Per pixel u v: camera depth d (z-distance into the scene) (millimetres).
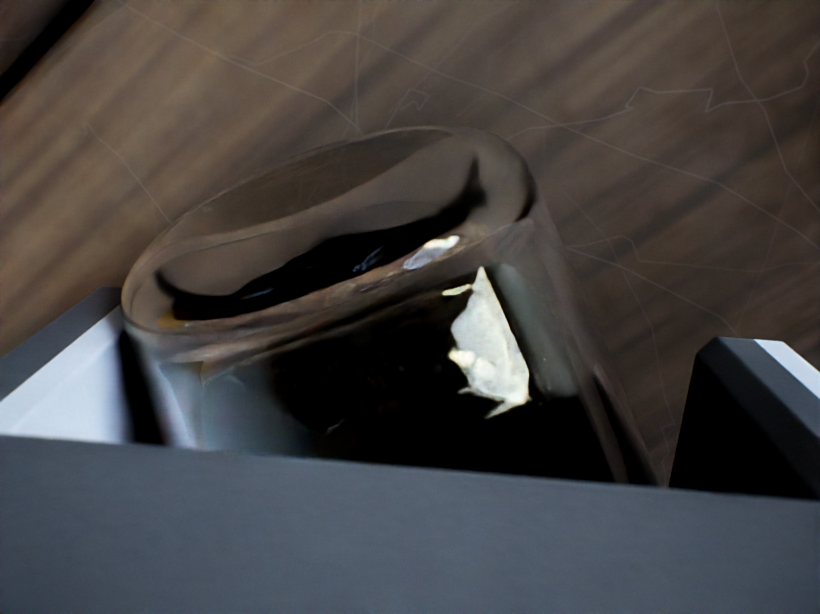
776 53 99
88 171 113
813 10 97
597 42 100
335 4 100
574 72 102
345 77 104
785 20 97
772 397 85
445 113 105
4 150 112
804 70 100
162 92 107
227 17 102
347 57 103
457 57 102
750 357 96
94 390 81
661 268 114
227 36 103
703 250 112
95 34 104
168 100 107
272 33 102
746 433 86
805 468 74
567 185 109
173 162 111
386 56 103
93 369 81
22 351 81
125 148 111
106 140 110
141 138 110
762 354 97
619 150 106
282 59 104
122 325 90
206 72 105
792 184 107
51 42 126
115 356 87
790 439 78
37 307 124
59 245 118
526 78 103
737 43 99
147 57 105
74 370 77
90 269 120
